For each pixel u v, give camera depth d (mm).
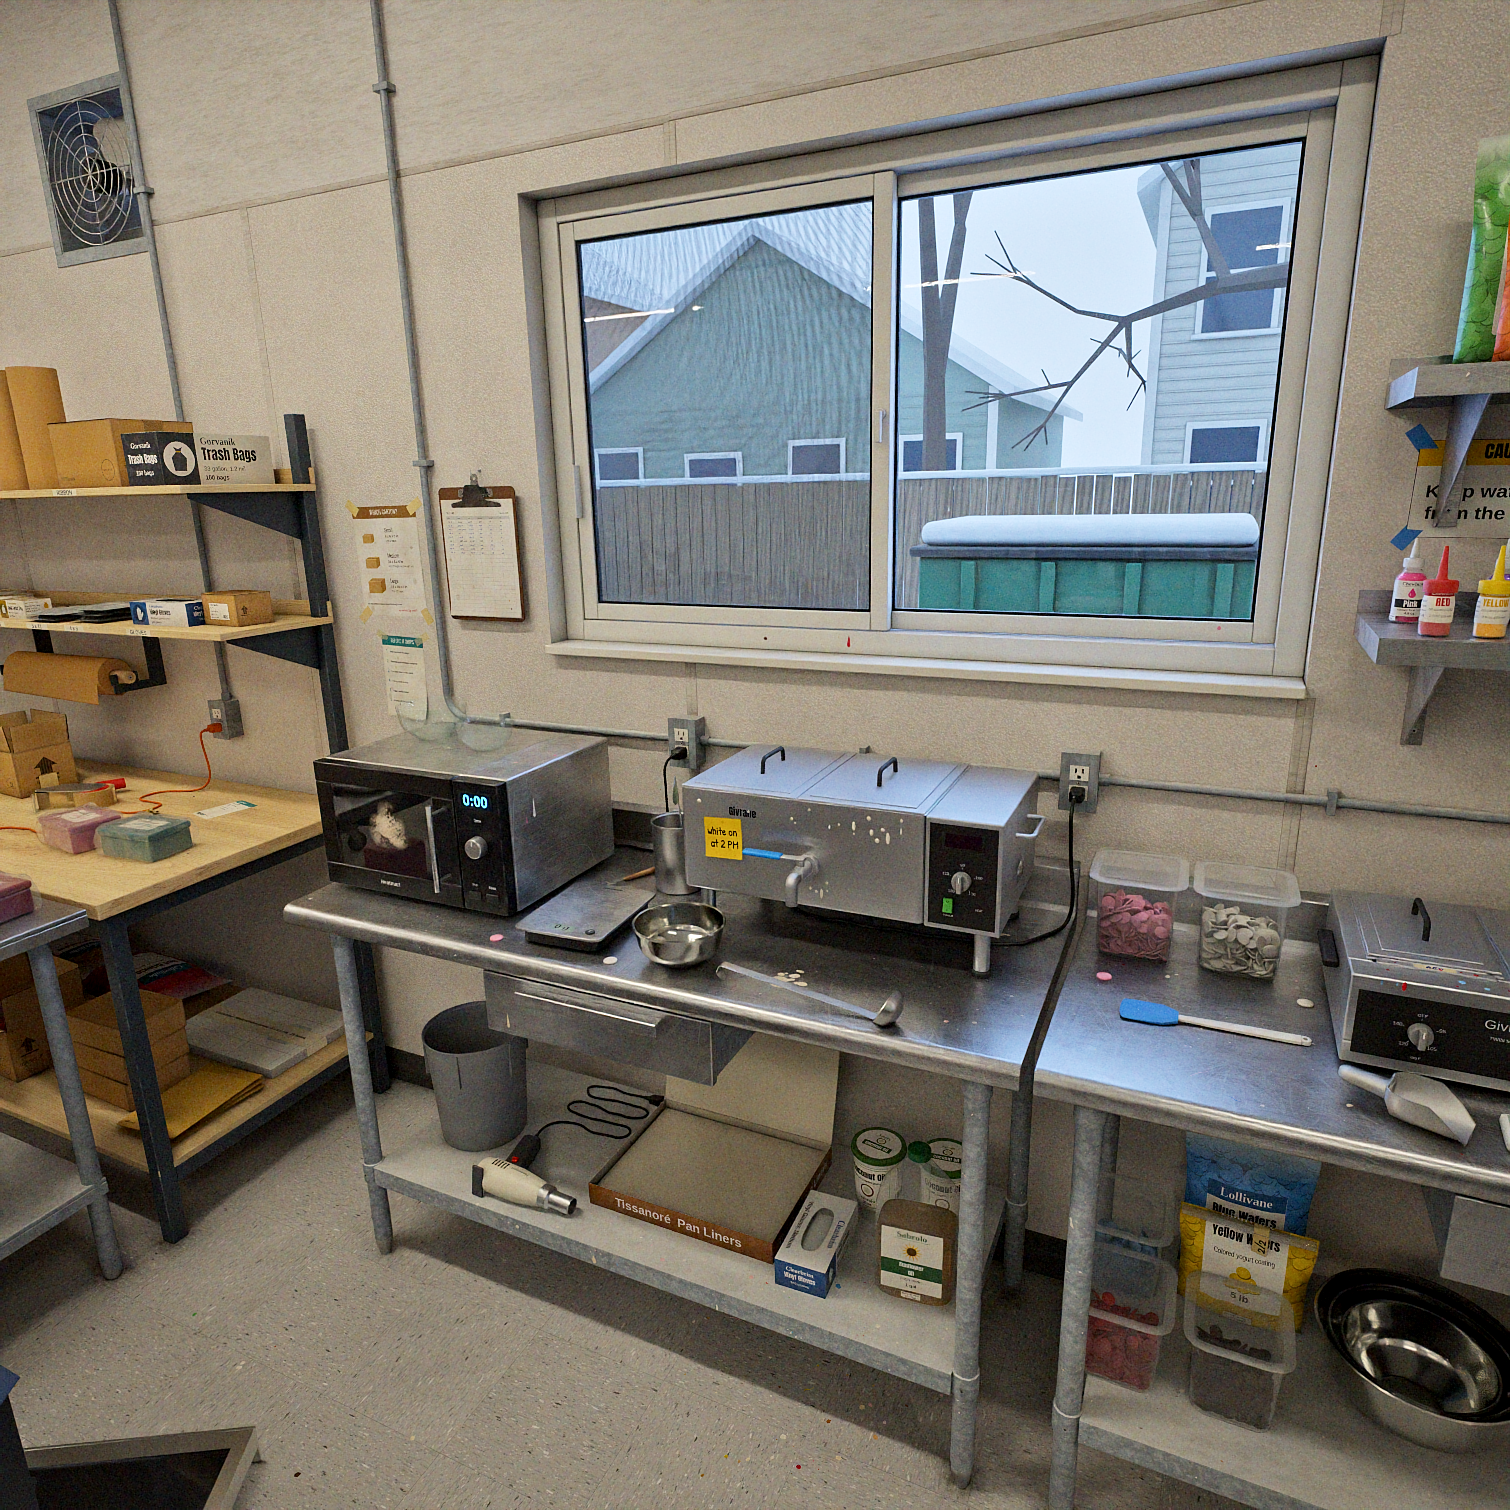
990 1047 1491
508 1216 2085
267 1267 2293
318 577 2578
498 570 2367
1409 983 1354
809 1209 2002
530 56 2040
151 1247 2363
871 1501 1734
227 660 2897
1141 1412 1614
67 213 2721
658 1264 1945
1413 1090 1324
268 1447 1859
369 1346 2074
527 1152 2223
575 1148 2294
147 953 3179
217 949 3268
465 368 2295
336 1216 2451
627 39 1946
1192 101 1635
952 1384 1700
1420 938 1458
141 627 2482
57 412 2575
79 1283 2260
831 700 2105
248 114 2383
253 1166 2641
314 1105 2900
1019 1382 1956
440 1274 2261
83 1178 2189
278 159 2378
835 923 1925
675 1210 2040
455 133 2158
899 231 1921
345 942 2109
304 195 2369
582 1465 1810
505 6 2037
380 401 2424
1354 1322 1678
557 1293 2199
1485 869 1668
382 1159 2269
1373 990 1375
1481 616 1364
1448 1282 1857
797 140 1855
